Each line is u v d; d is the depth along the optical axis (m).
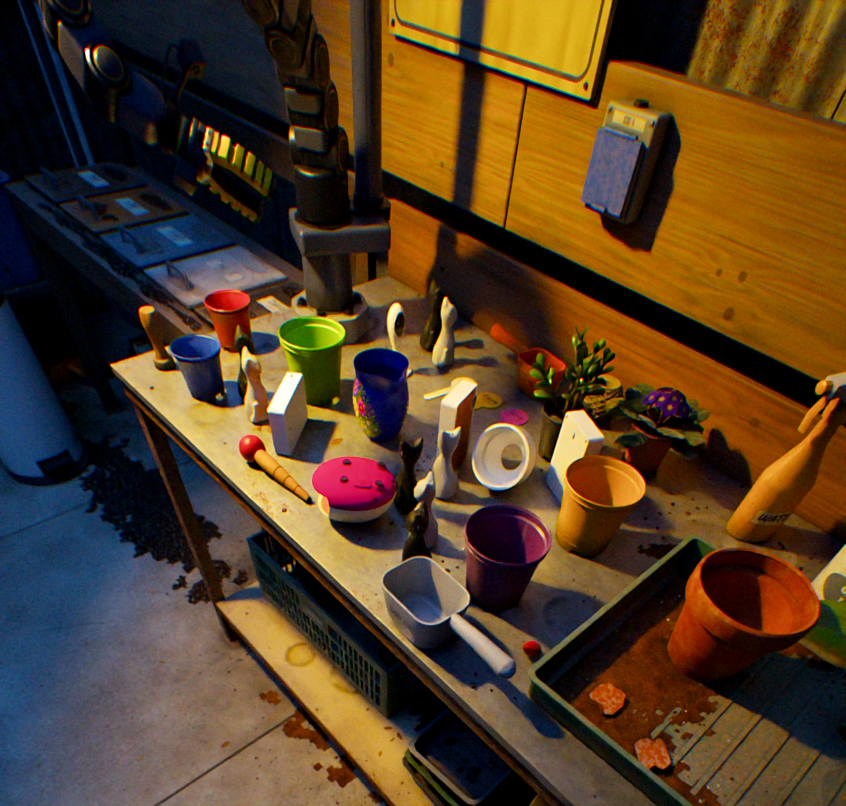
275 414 0.876
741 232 0.802
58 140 2.337
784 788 0.659
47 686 1.673
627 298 1.060
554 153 0.929
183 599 1.879
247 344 0.938
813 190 0.723
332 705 1.459
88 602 1.850
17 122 2.234
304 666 1.519
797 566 0.868
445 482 0.875
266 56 1.267
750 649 0.625
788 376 0.946
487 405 1.052
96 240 1.606
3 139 2.237
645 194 0.857
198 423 0.977
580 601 0.804
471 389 0.849
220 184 0.694
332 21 1.098
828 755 0.686
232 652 1.775
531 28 0.845
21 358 1.857
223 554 1.999
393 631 0.756
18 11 2.057
